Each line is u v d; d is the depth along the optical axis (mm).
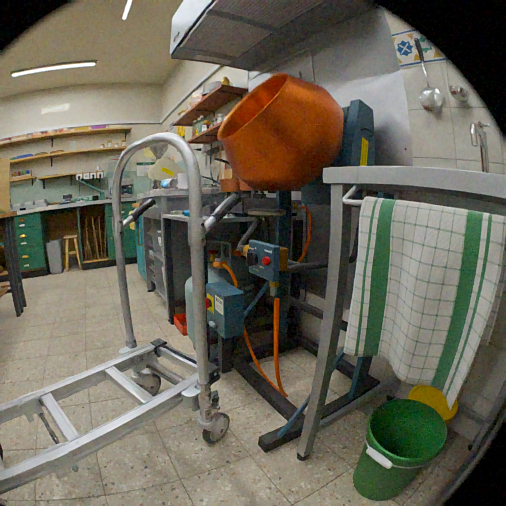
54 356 1392
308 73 1178
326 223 1337
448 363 315
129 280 2908
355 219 1163
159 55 2659
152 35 2136
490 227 229
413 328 352
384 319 437
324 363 661
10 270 1792
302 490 651
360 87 930
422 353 345
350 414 967
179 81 2964
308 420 732
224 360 1223
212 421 818
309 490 647
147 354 1002
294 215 1412
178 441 888
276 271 707
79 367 1315
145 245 2411
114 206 873
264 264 713
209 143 2373
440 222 303
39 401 679
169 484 694
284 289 1421
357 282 461
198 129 2174
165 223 1683
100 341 1609
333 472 701
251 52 1341
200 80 2328
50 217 3480
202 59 1439
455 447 621
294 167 763
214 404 831
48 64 2184
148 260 2456
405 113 781
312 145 710
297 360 1410
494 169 513
